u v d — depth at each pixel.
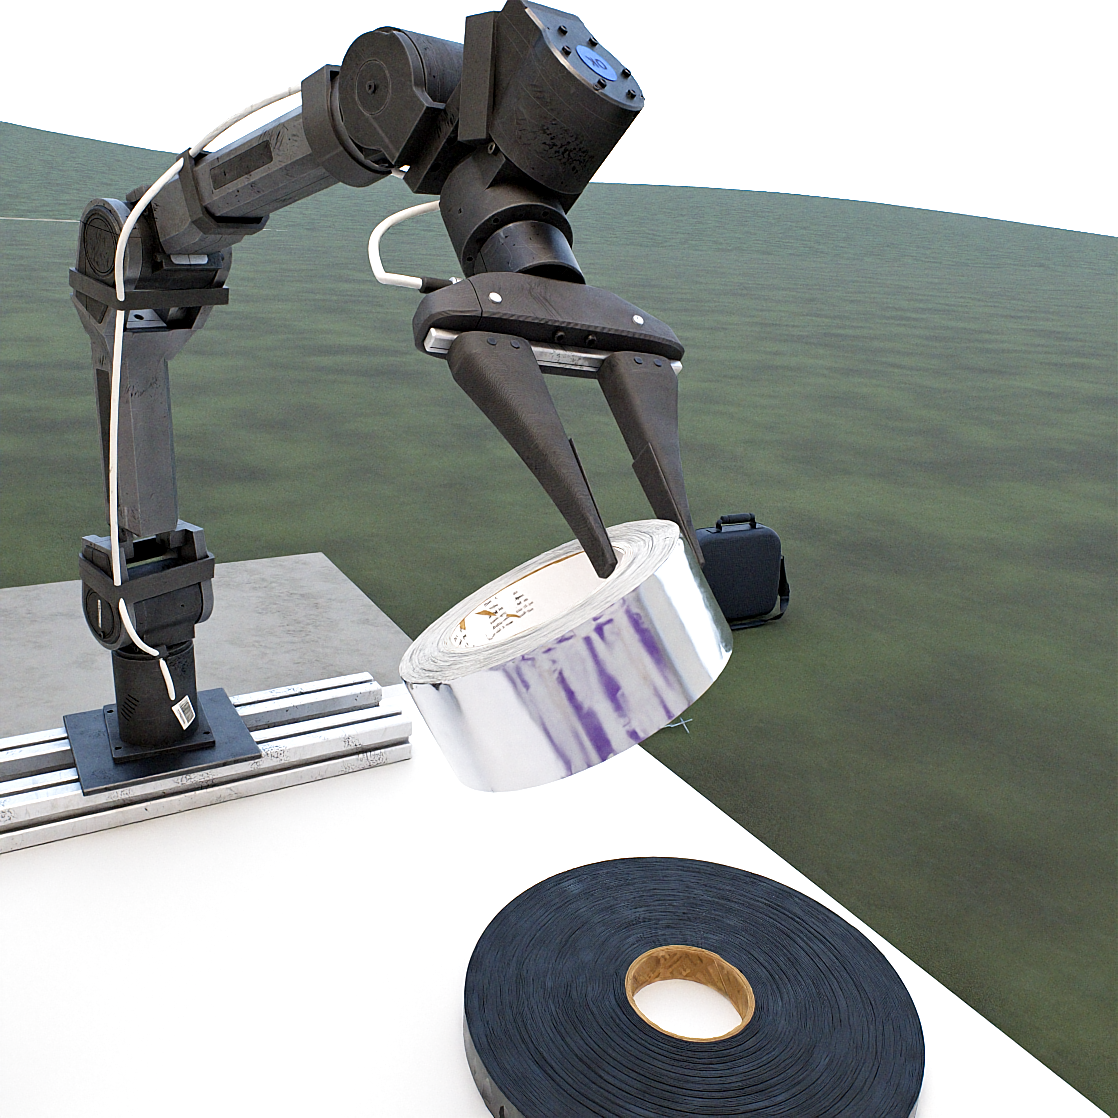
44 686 2.764
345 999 0.658
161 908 0.732
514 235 0.486
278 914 0.732
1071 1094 0.616
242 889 0.757
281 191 0.615
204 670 2.910
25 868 0.766
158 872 0.770
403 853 0.809
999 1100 0.608
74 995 0.648
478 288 0.453
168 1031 0.625
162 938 0.702
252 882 0.765
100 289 0.691
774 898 0.739
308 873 0.779
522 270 0.476
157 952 0.689
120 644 0.799
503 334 0.450
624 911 0.716
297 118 0.571
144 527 0.792
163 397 0.779
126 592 0.778
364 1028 0.635
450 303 0.441
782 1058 0.597
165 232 0.669
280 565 3.777
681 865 0.771
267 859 0.792
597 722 0.350
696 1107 0.561
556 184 0.491
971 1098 0.609
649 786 0.925
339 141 0.553
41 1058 0.600
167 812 0.839
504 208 0.488
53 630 3.116
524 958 0.666
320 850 0.807
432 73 0.510
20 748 0.852
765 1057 0.597
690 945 0.686
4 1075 0.587
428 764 0.940
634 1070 0.583
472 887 0.773
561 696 0.347
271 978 0.672
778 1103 0.567
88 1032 0.621
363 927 0.724
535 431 0.426
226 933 0.710
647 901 0.728
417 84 0.504
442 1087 0.596
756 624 3.450
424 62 0.506
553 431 0.430
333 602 3.456
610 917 0.710
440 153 0.518
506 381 0.433
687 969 0.687
